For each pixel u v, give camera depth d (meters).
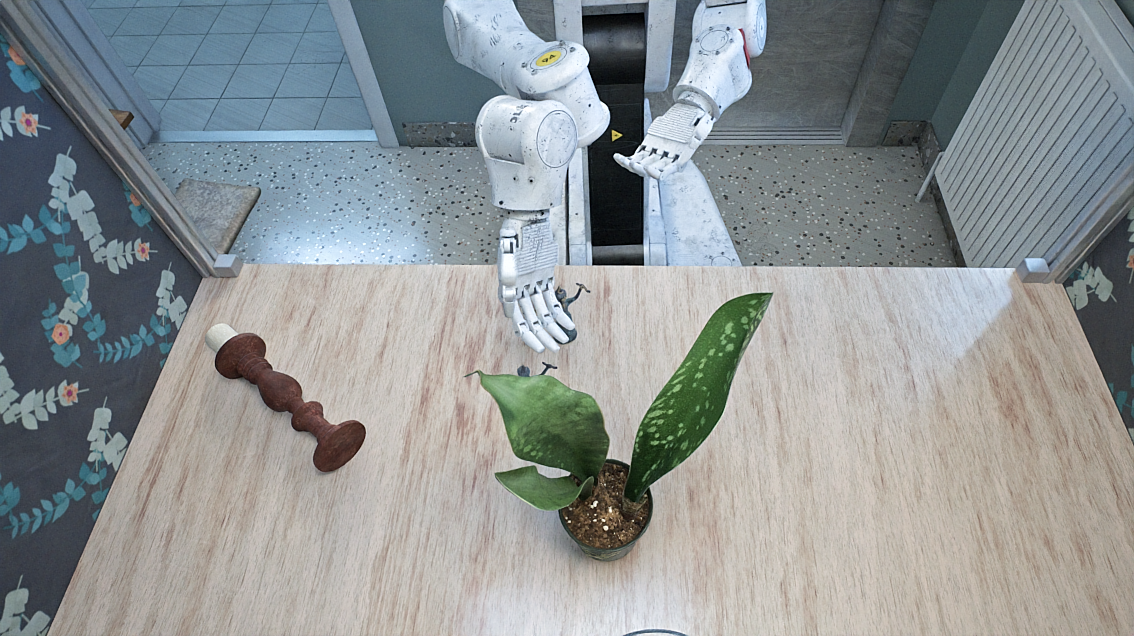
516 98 0.762
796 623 0.753
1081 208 1.254
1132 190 0.838
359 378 0.957
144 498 0.872
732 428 0.888
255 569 0.815
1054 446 0.852
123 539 0.843
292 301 1.040
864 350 0.943
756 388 0.919
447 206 2.101
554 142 0.711
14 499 0.739
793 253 1.932
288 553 0.824
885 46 1.859
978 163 1.621
